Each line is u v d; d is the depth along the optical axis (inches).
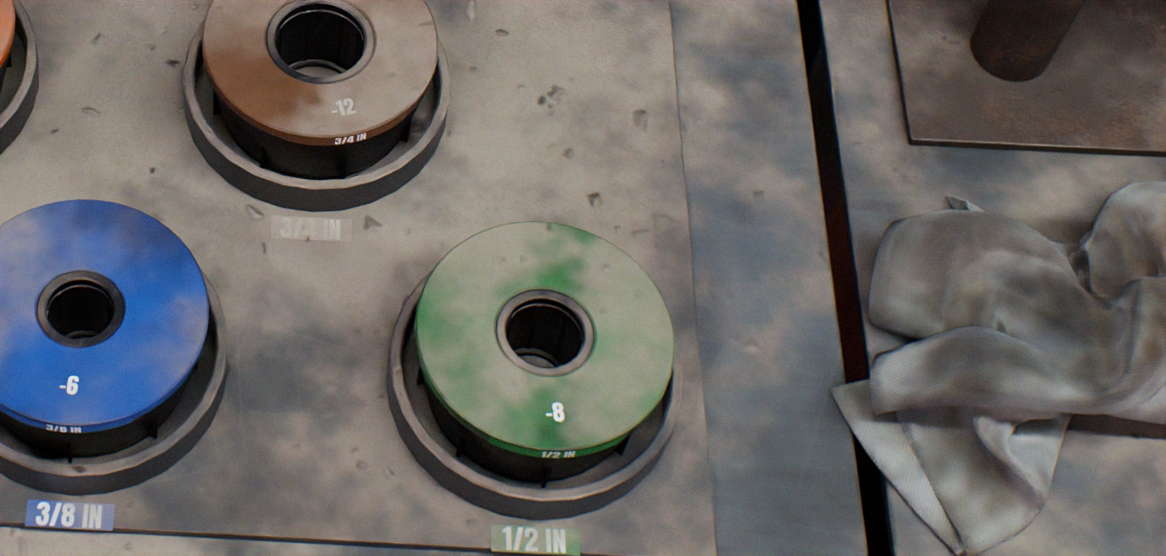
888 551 62.91
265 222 37.11
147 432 34.49
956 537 33.98
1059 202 37.70
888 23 39.92
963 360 33.91
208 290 35.45
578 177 37.67
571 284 34.30
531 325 34.92
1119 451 34.98
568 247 34.69
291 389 35.28
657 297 34.17
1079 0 37.07
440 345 33.66
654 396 33.17
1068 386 33.38
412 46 36.96
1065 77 38.95
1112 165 38.15
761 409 35.38
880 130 38.55
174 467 34.48
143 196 37.40
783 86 39.09
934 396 33.96
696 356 35.67
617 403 33.10
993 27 38.28
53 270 34.40
